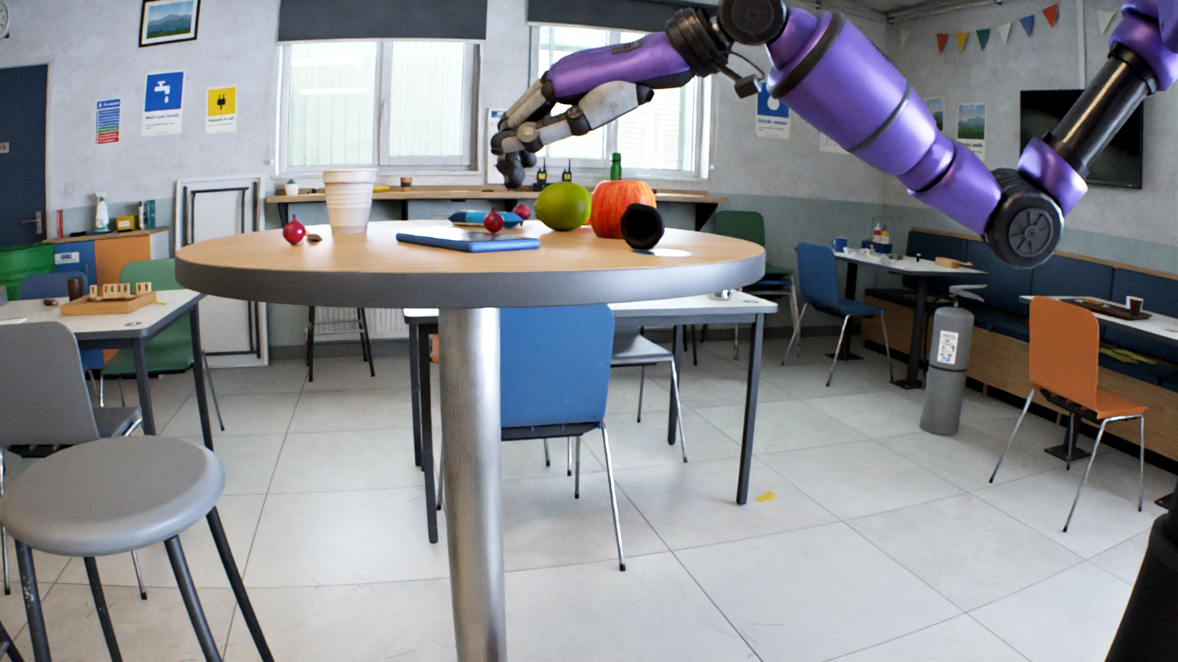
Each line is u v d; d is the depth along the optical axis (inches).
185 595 27.65
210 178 150.14
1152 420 104.49
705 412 138.25
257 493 93.24
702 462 112.94
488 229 31.31
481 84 167.01
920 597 72.16
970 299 171.92
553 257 22.43
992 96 159.06
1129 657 20.00
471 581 33.36
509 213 35.83
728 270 23.22
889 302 184.30
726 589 75.85
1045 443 119.84
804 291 169.02
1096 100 28.60
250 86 149.59
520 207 36.92
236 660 56.83
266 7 145.74
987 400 148.47
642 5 172.69
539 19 166.01
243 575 71.97
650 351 111.63
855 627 67.47
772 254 201.92
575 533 88.47
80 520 24.47
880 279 213.40
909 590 73.83
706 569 80.22
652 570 79.92
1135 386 108.78
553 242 27.95
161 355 99.25
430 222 40.24
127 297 79.12
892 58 196.34
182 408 126.18
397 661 60.74
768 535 88.50
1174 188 109.18
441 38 160.13
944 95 176.92
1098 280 130.67
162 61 140.19
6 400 55.10
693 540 87.30
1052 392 96.22
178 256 22.71
